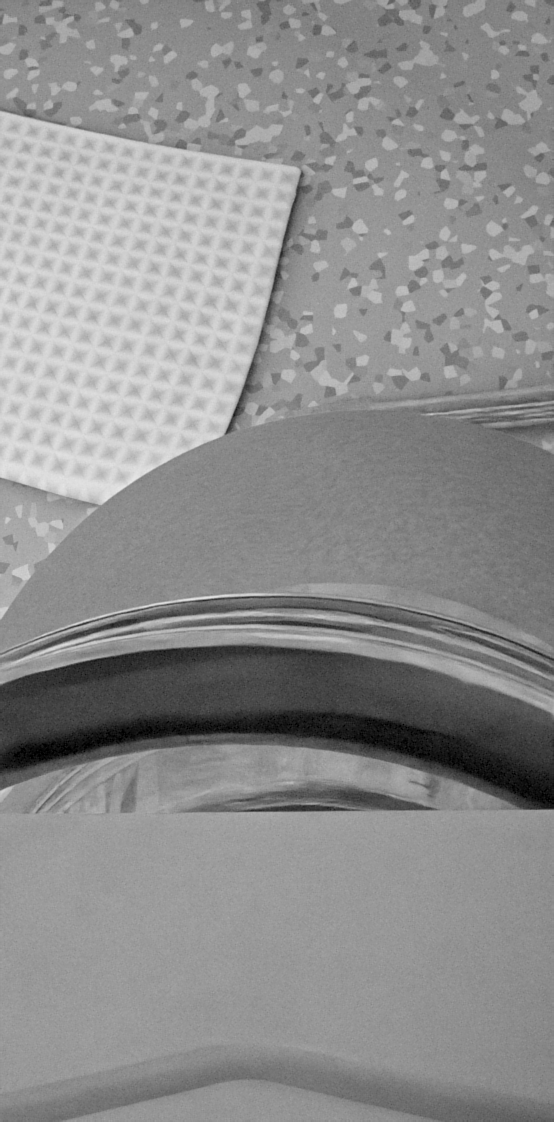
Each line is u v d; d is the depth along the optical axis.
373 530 0.185
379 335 0.365
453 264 0.366
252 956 0.051
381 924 0.052
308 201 0.376
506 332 0.360
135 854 0.059
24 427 0.372
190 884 0.056
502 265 0.363
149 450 0.365
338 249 0.372
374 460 0.203
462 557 0.181
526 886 0.055
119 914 0.054
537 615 0.176
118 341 0.373
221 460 0.215
